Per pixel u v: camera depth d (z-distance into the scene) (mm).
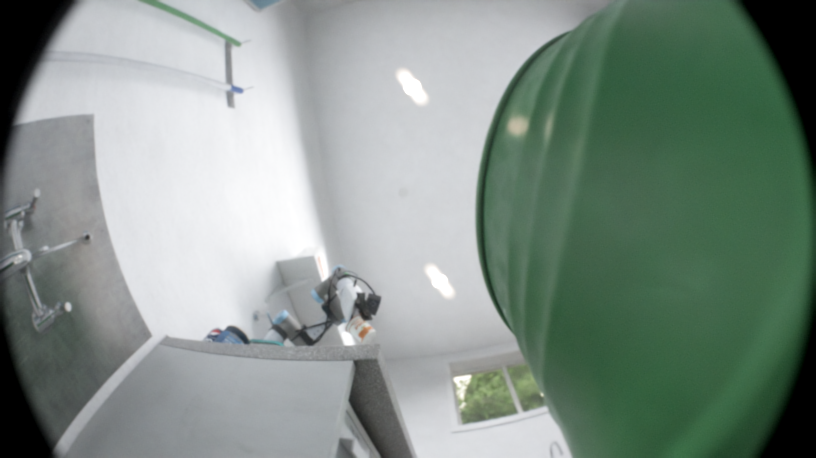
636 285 67
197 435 199
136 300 367
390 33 1564
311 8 1383
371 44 1599
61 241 154
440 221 2093
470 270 2239
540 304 152
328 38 1568
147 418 192
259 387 308
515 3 1394
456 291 2313
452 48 1603
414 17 1506
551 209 135
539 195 146
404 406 1991
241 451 194
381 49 1616
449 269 2238
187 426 208
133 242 380
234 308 771
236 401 276
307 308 1205
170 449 159
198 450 176
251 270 918
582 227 104
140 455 121
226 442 202
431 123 1828
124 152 332
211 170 711
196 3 411
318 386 314
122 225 344
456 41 1578
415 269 2242
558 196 127
